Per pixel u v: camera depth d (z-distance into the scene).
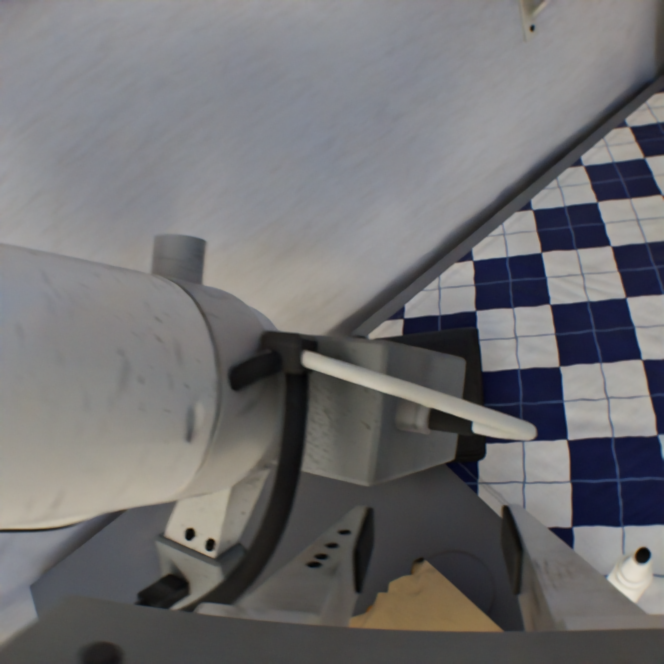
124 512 0.508
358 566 0.139
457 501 0.345
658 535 0.268
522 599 0.121
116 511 0.502
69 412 0.114
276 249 0.426
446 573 0.320
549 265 0.421
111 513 0.501
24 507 0.118
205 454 0.154
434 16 0.369
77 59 0.284
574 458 0.322
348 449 0.173
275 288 0.447
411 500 0.361
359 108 0.388
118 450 0.127
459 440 0.349
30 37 0.265
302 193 0.408
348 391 0.173
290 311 0.469
